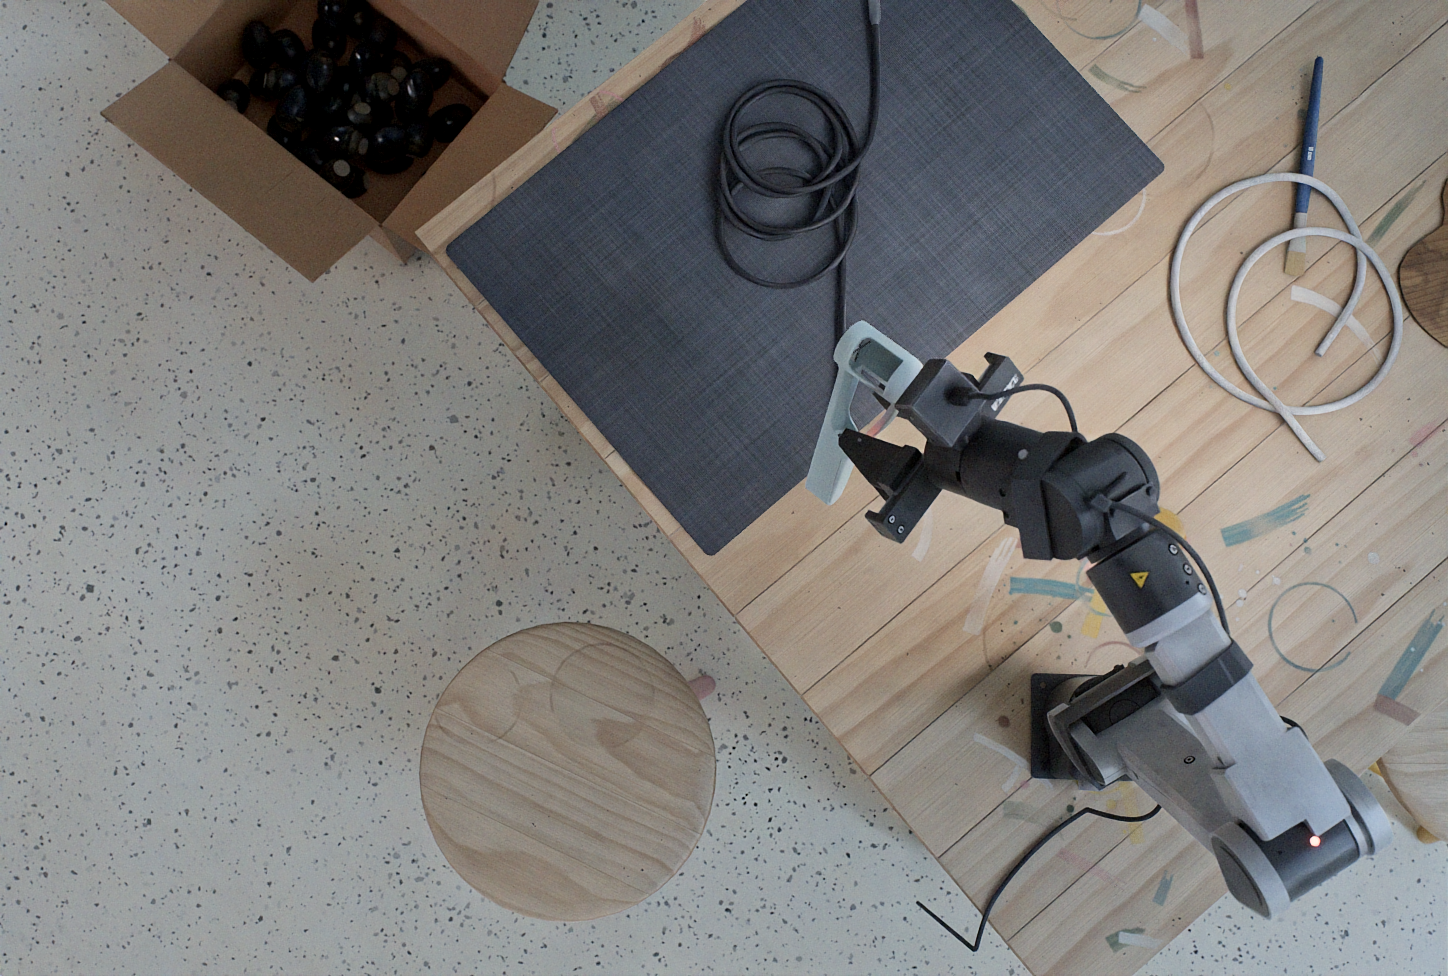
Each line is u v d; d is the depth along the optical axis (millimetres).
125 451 2260
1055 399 1495
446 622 2228
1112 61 1538
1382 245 1515
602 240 1513
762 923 2175
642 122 1528
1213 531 1479
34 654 2223
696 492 1482
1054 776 1441
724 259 1511
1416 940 2171
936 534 1479
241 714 2212
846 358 1198
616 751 1754
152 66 2333
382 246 2290
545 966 2167
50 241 2299
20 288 2290
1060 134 1527
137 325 2283
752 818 2193
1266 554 1476
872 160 1523
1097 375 1498
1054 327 1504
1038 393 1496
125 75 2332
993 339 1503
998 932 1439
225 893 2180
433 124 2271
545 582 2235
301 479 2254
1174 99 1533
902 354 1186
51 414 2267
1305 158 1514
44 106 2326
